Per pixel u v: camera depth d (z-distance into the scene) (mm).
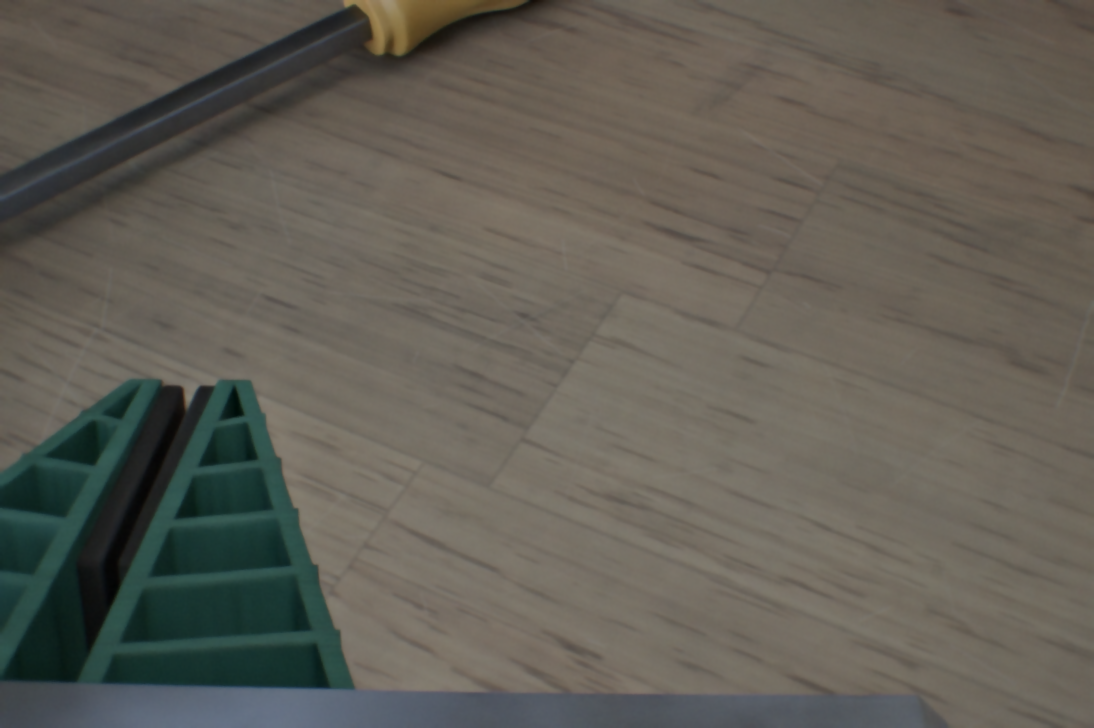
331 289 298
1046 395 275
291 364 288
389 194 313
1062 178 306
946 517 261
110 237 310
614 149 317
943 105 320
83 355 292
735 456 271
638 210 307
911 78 325
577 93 328
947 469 267
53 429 282
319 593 125
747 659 247
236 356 290
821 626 250
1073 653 244
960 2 339
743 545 260
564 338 288
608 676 247
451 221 307
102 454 146
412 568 260
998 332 284
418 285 298
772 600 253
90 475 142
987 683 242
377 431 278
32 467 144
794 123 319
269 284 300
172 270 304
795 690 243
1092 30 332
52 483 145
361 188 314
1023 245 296
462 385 283
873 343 284
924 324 286
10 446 280
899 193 306
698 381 281
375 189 314
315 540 265
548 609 255
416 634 253
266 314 296
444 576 259
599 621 253
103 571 133
